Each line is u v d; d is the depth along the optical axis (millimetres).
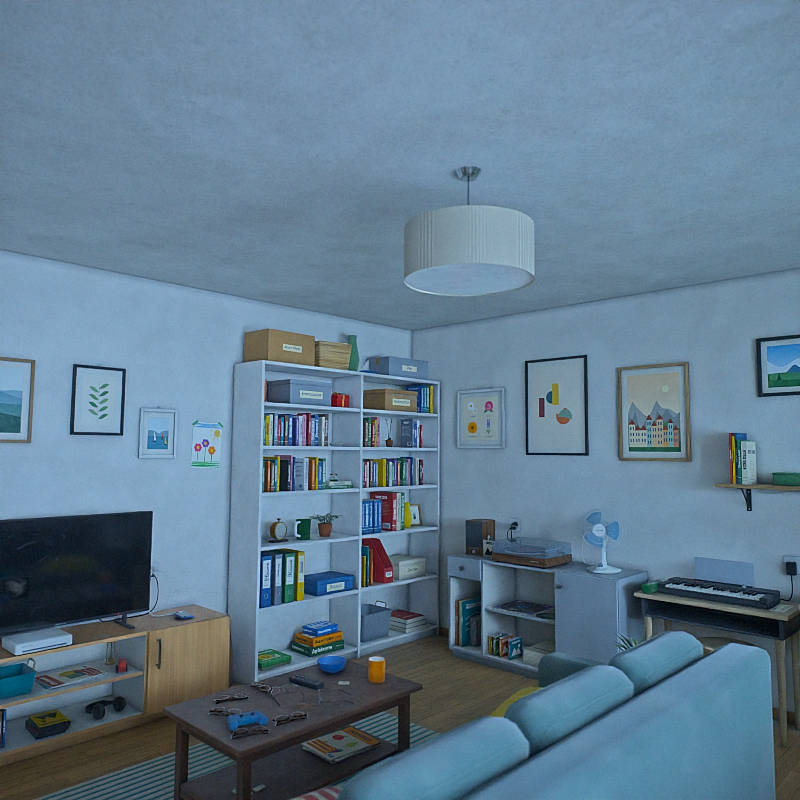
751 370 3939
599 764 1508
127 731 3511
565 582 4196
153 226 3168
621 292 4405
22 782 2967
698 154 2363
